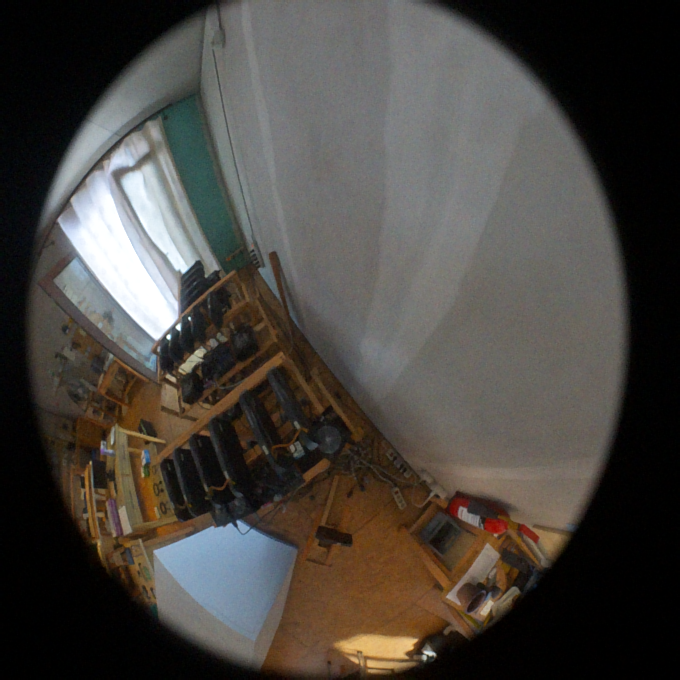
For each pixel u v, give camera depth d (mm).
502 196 69
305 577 462
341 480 981
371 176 214
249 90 177
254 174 567
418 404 471
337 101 132
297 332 1670
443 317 253
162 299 1360
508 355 142
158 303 1342
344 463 1019
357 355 723
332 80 98
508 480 140
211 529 423
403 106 86
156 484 579
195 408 1280
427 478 663
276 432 526
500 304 136
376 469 998
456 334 239
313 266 621
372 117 127
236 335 931
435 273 226
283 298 1265
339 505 870
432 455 539
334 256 464
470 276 168
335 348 955
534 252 60
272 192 539
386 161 173
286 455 441
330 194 321
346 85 98
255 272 2246
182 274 1147
